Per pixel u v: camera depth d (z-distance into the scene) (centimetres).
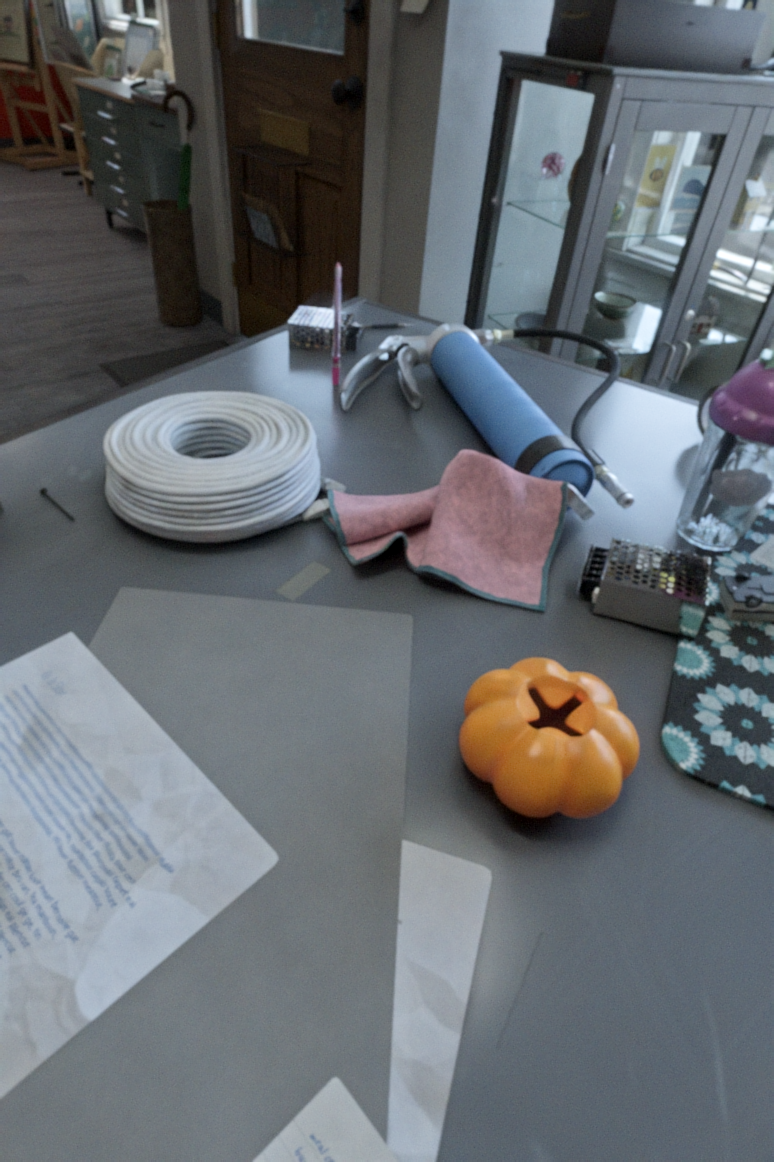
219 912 31.3
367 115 188.4
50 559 49.5
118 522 53.4
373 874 33.2
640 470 65.6
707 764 39.2
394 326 89.4
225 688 41.4
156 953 29.7
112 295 332.3
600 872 34.3
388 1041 27.8
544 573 52.0
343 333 79.8
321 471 61.3
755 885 34.3
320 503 55.2
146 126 307.9
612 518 58.9
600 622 48.6
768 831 36.7
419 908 32.1
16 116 563.3
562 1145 25.8
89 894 31.4
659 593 46.0
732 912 33.2
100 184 398.6
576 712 36.4
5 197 461.1
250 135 240.5
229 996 28.7
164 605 46.5
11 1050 26.6
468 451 52.8
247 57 225.5
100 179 395.8
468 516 52.0
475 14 162.2
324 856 33.7
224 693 41.1
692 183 175.7
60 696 39.9
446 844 34.8
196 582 48.7
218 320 312.9
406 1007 28.9
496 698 36.6
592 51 133.4
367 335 87.1
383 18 171.5
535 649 46.0
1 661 41.9
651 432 72.0
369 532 52.2
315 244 234.6
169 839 33.7
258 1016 28.2
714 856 35.4
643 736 41.0
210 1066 26.7
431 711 41.3
